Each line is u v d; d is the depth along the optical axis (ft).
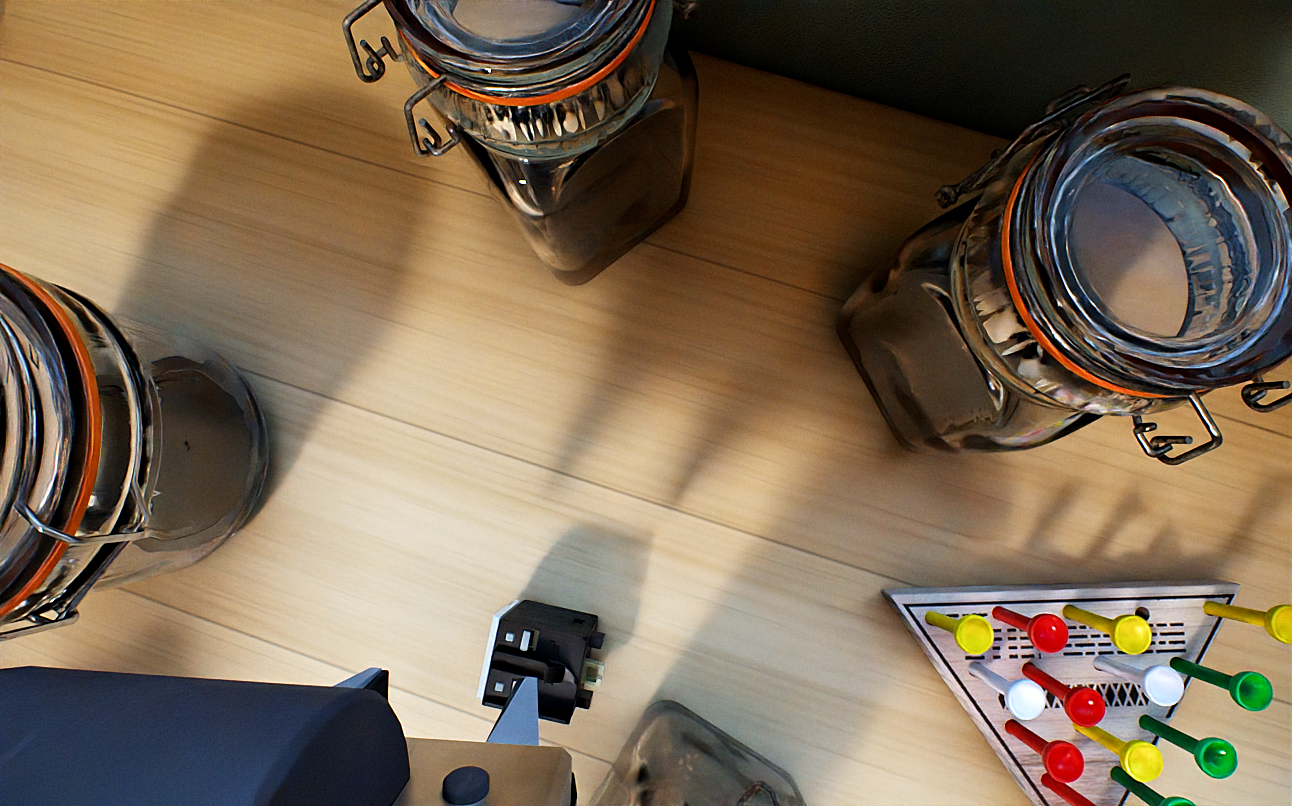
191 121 0.811
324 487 0.760
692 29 0.777
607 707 0.726
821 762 0.712
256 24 0.820
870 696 0.717
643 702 0.725
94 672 0.231
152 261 0.794
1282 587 0.713
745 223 0.774
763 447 0.748
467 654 0.736
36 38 0.830
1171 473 0.730
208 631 0.748
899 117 0.780
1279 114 0.623
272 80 0.812
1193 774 0.698
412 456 0.760
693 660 0.728
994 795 0.703
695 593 0.735
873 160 0.776
